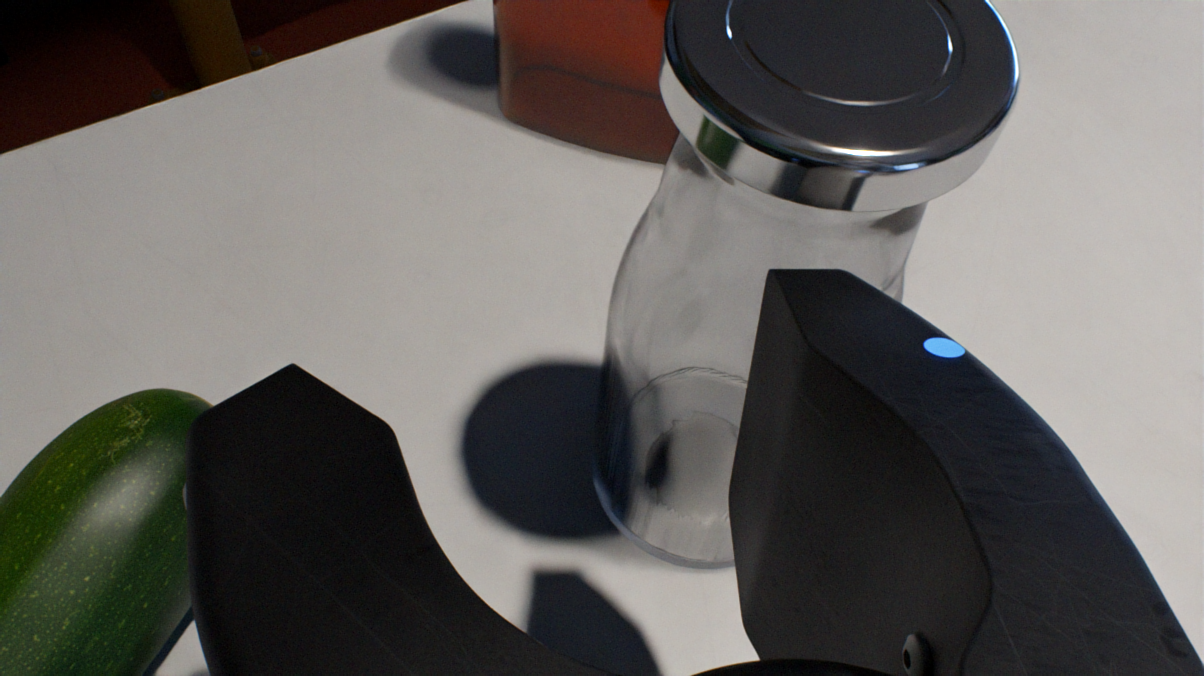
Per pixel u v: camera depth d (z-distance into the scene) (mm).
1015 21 423
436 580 97
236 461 116
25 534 218
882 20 159
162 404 240
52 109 1580
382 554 100
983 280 343
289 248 332
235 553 103
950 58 155
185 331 311
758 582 167
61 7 1604
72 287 317
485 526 281
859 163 143
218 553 103
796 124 145
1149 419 315
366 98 373
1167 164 380
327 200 344
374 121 367
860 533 132
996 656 91
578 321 323
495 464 292
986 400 120
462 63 388
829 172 144
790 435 143
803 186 148
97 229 331
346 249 333
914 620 119
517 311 323
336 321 317
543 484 289
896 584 124
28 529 219
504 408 303
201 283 321
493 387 307
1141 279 348
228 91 371
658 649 265
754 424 167
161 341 308
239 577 99
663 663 263
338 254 332
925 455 112
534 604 269
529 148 364
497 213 346
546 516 284
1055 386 320
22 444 286
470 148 362
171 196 341
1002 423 116
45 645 212
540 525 282
